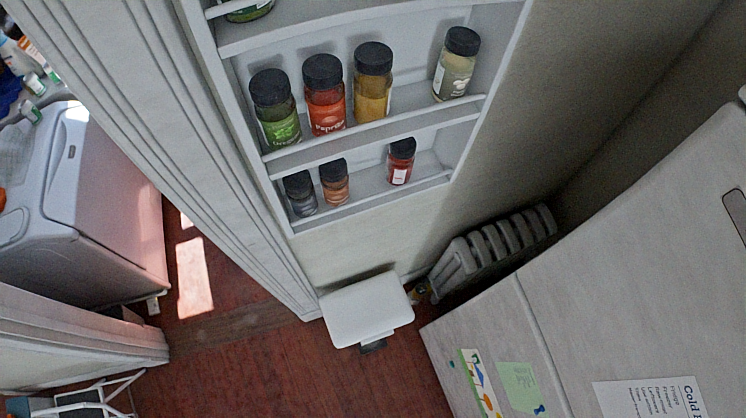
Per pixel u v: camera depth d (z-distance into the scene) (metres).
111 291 1.549
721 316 0.201
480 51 0.380
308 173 0.495
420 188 0.602
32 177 0.998
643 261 0.297
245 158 0.478
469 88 0.438
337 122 0.385
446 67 0.379
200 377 1.601
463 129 0.497
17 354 0.819
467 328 0.935
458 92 0.409
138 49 0.248
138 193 1.632
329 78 0.321
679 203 0.235
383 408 1.561
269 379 1.614
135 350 1.330
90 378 1.513
